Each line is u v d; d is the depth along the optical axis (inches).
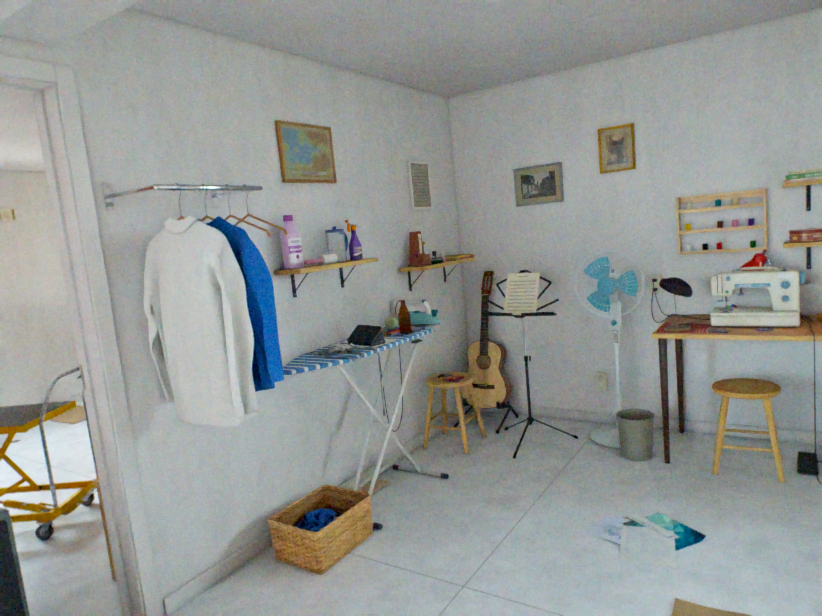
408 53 122.94
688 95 134.50
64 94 79.44
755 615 79.31
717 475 120.94
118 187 86.21
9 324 219.28
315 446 120.98
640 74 139.30
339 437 127.33
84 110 82.16
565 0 101.39
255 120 108.16
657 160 140.29
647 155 141.32
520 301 143.58
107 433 85.85
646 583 88.30
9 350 219.22
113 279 85.48
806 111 123.03
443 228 165.49
